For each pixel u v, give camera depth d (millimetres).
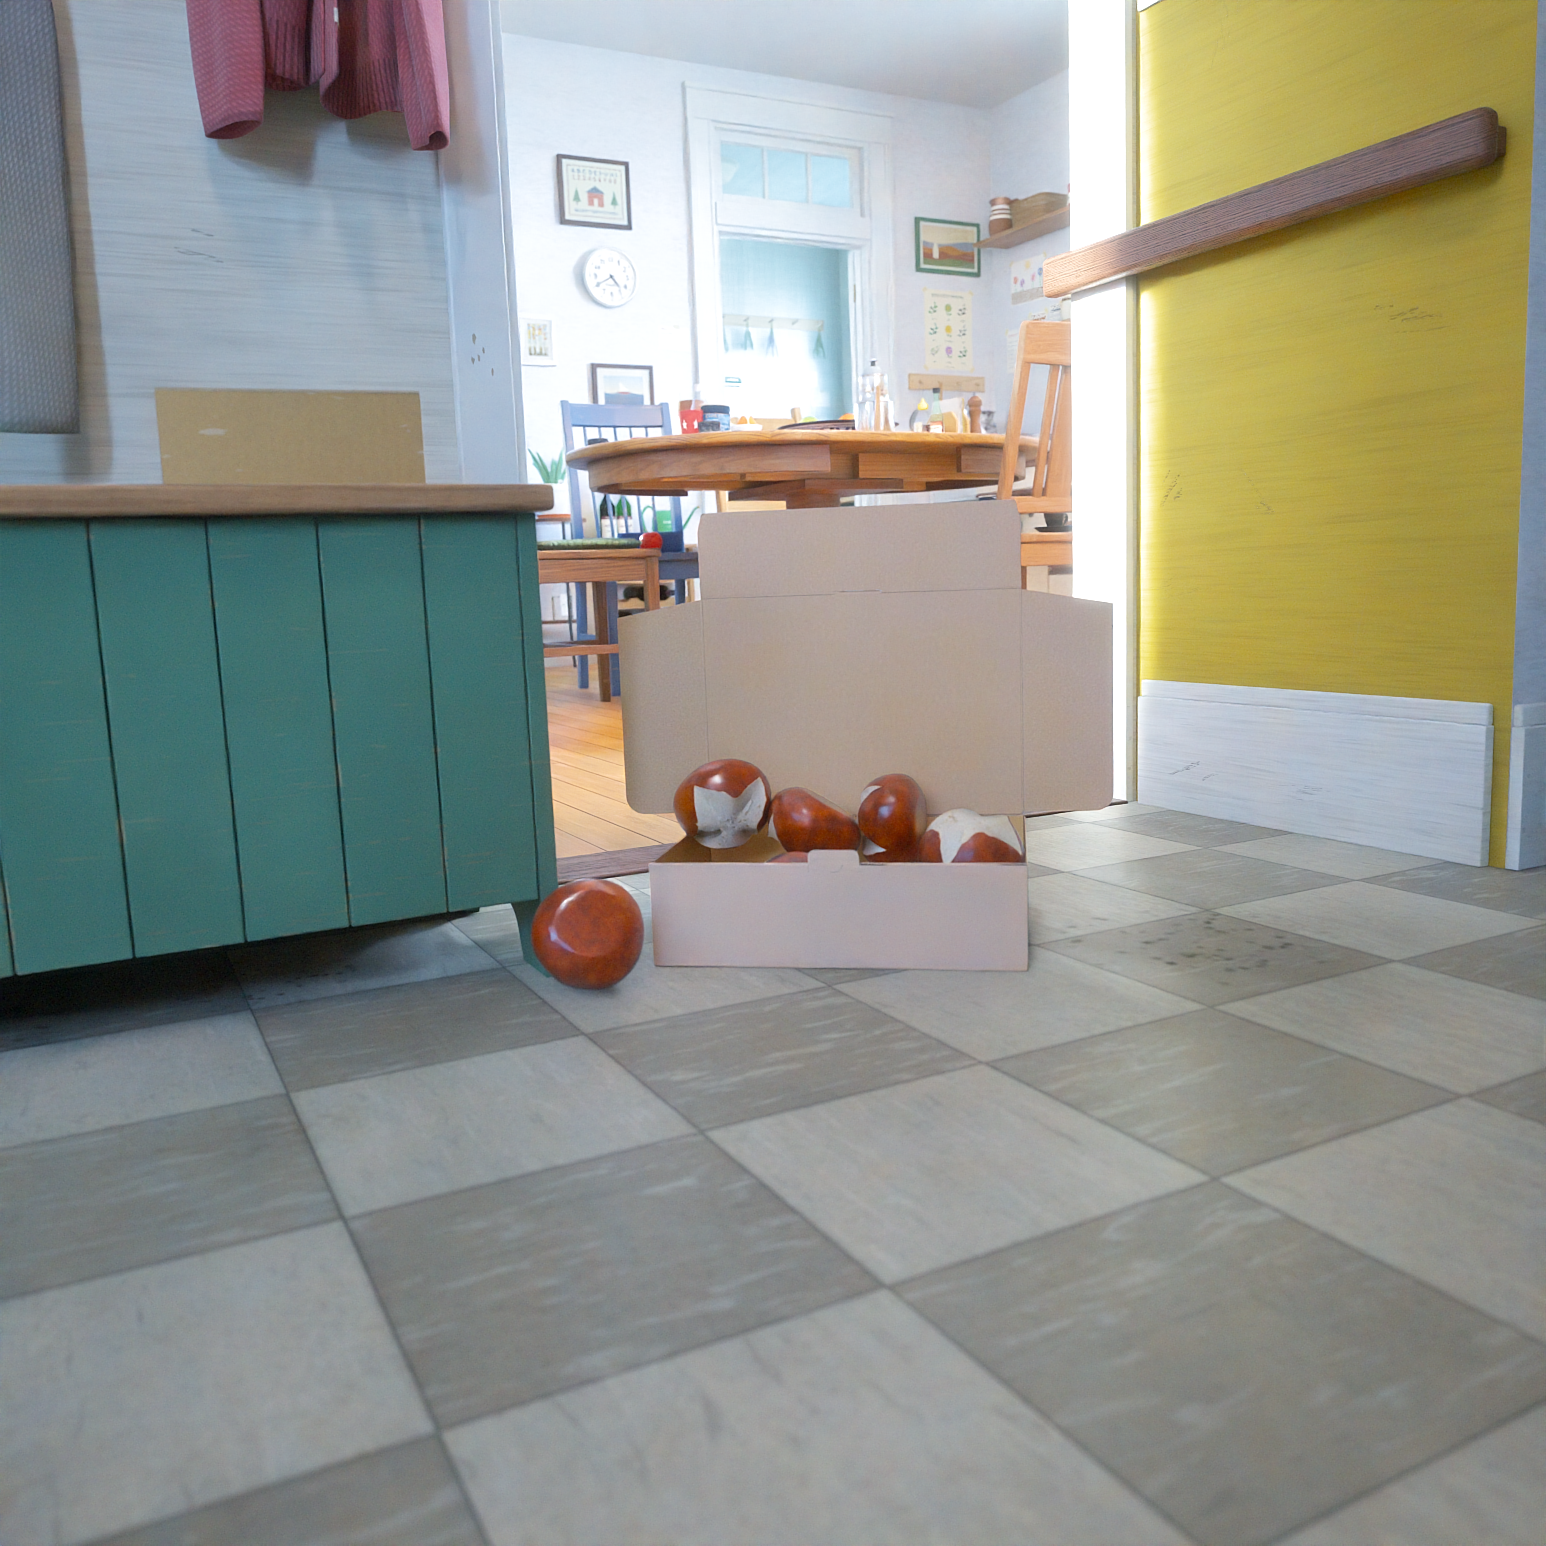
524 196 5874
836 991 1170
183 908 1087
